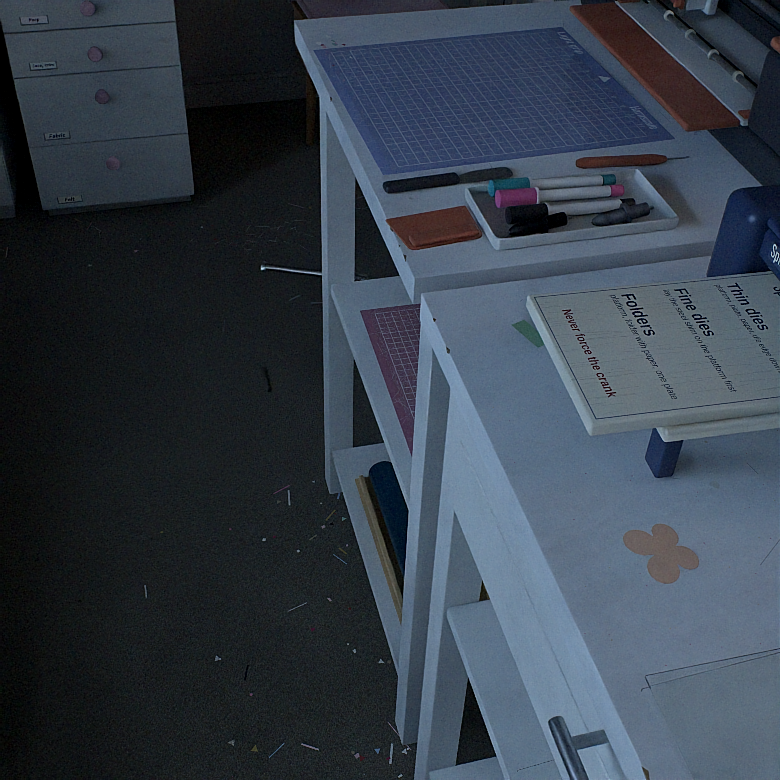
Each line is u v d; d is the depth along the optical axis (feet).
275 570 6.113
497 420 2.775
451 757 4.753
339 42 4.558
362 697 5.500
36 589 5.959
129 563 6.119
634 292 2.813
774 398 2.505
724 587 2.379
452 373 2.976
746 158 3.758
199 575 6.069
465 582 3.882
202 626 5.804
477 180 3.683
